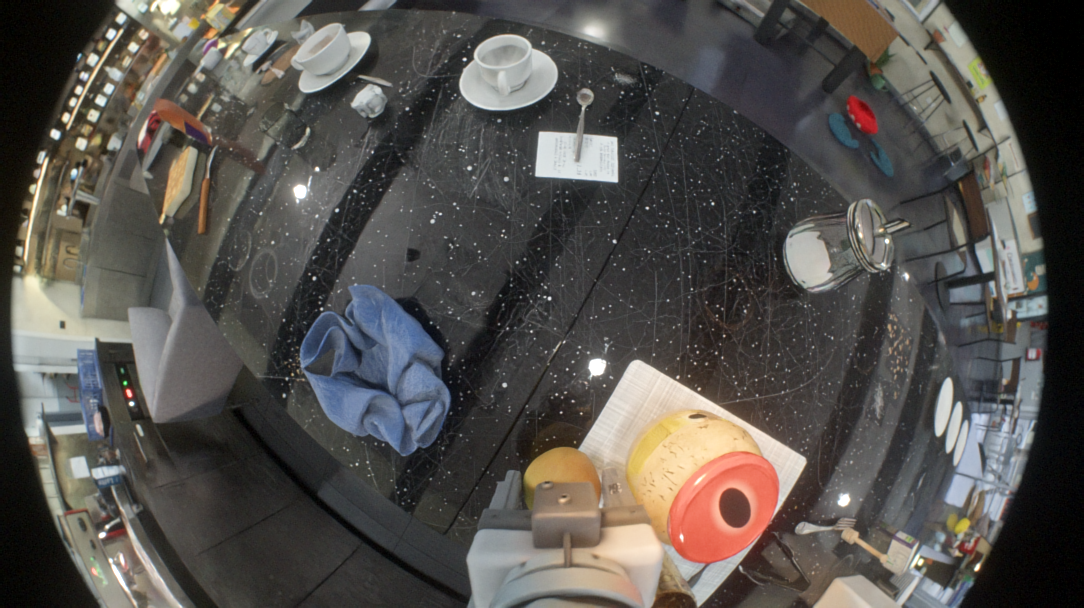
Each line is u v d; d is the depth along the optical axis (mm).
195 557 417
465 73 310
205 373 817
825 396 264
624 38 1302
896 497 222
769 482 151
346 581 847
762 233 285
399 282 314
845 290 269
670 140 301
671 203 296
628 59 313
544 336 298
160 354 736
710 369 282
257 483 983
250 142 363
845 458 251
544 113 315
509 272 305
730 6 1231
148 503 382
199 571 379
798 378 270
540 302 300
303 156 343
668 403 281
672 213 295
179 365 669
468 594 1163
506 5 1387
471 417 298
